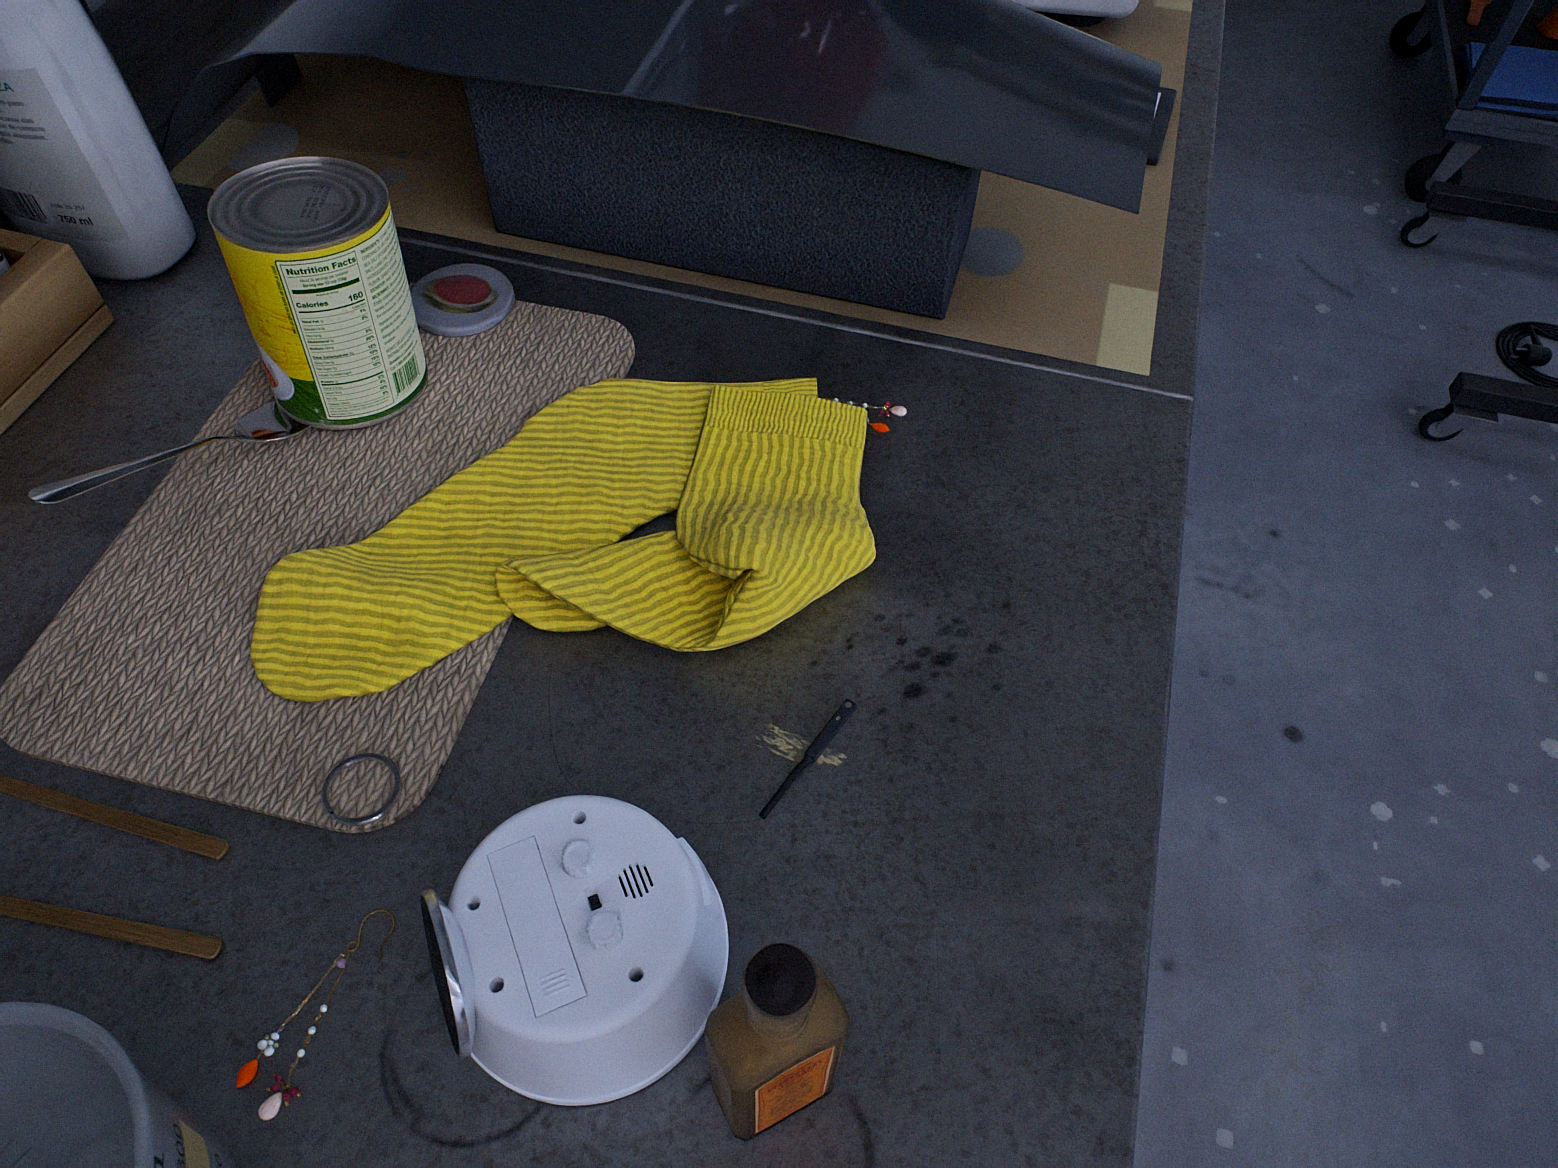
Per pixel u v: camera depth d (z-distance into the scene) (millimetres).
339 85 735
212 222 470
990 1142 357
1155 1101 1193
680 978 343
